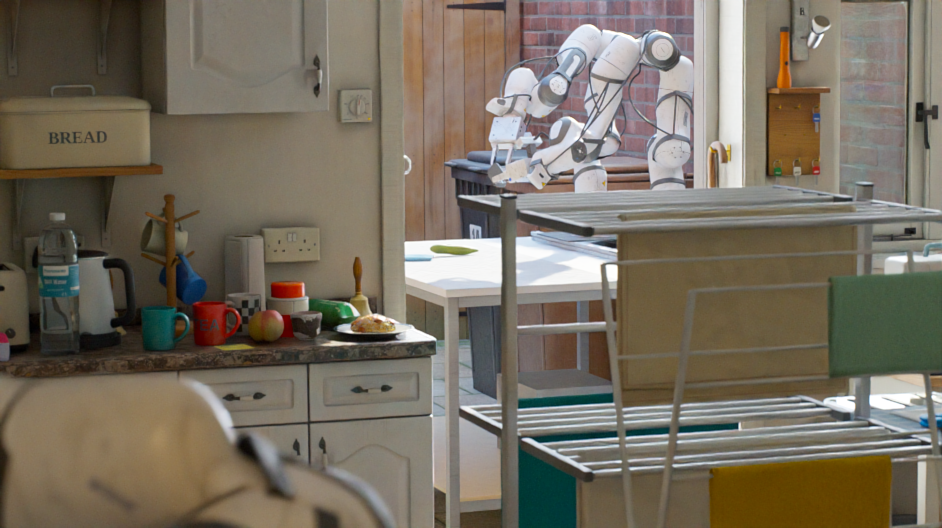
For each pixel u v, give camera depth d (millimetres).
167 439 1385
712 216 4075
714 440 4198
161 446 1383
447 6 11534
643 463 4011
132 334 5736
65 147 5501
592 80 7538
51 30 5764
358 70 6019
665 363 4071
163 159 5883
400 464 5636
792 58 6381
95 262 5509
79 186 5824
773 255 3882
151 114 5863
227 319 5878
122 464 1384
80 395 1415
